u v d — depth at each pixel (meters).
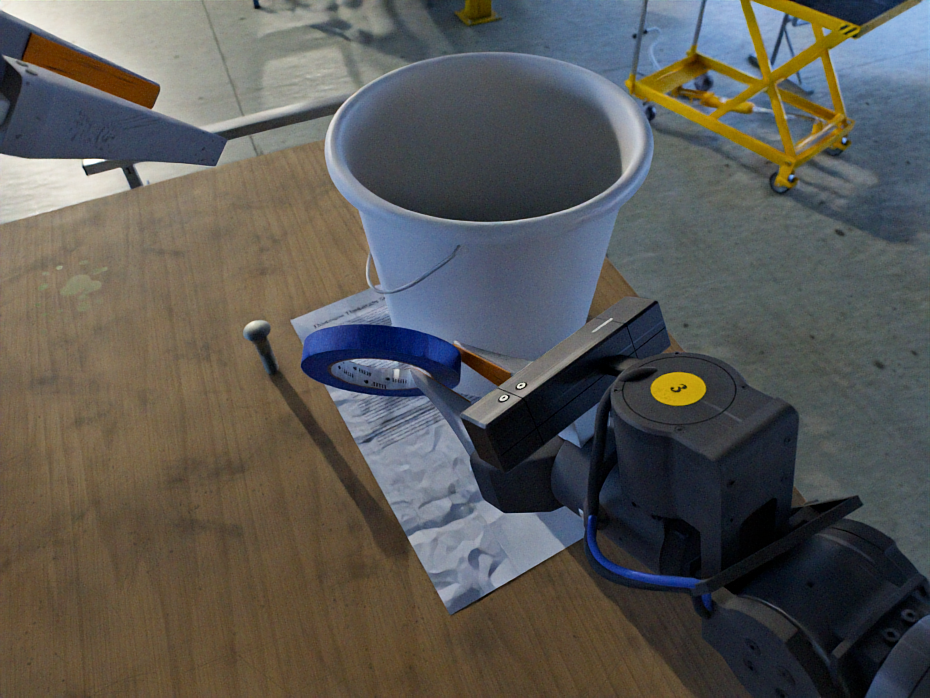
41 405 0.753
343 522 0.650
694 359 0.303
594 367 0.339
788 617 0.247
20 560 0.630
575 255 0.579
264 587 0.609
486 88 0.708
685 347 1.897
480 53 0.689
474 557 0.623
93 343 0.813
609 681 0.549
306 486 0.677
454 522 0.647
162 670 0.563
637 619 0.582
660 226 2.246
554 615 0.586
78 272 0.900
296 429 0.723
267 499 0.668
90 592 0.609
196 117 2.799
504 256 0.547
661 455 0.275
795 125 2.638
